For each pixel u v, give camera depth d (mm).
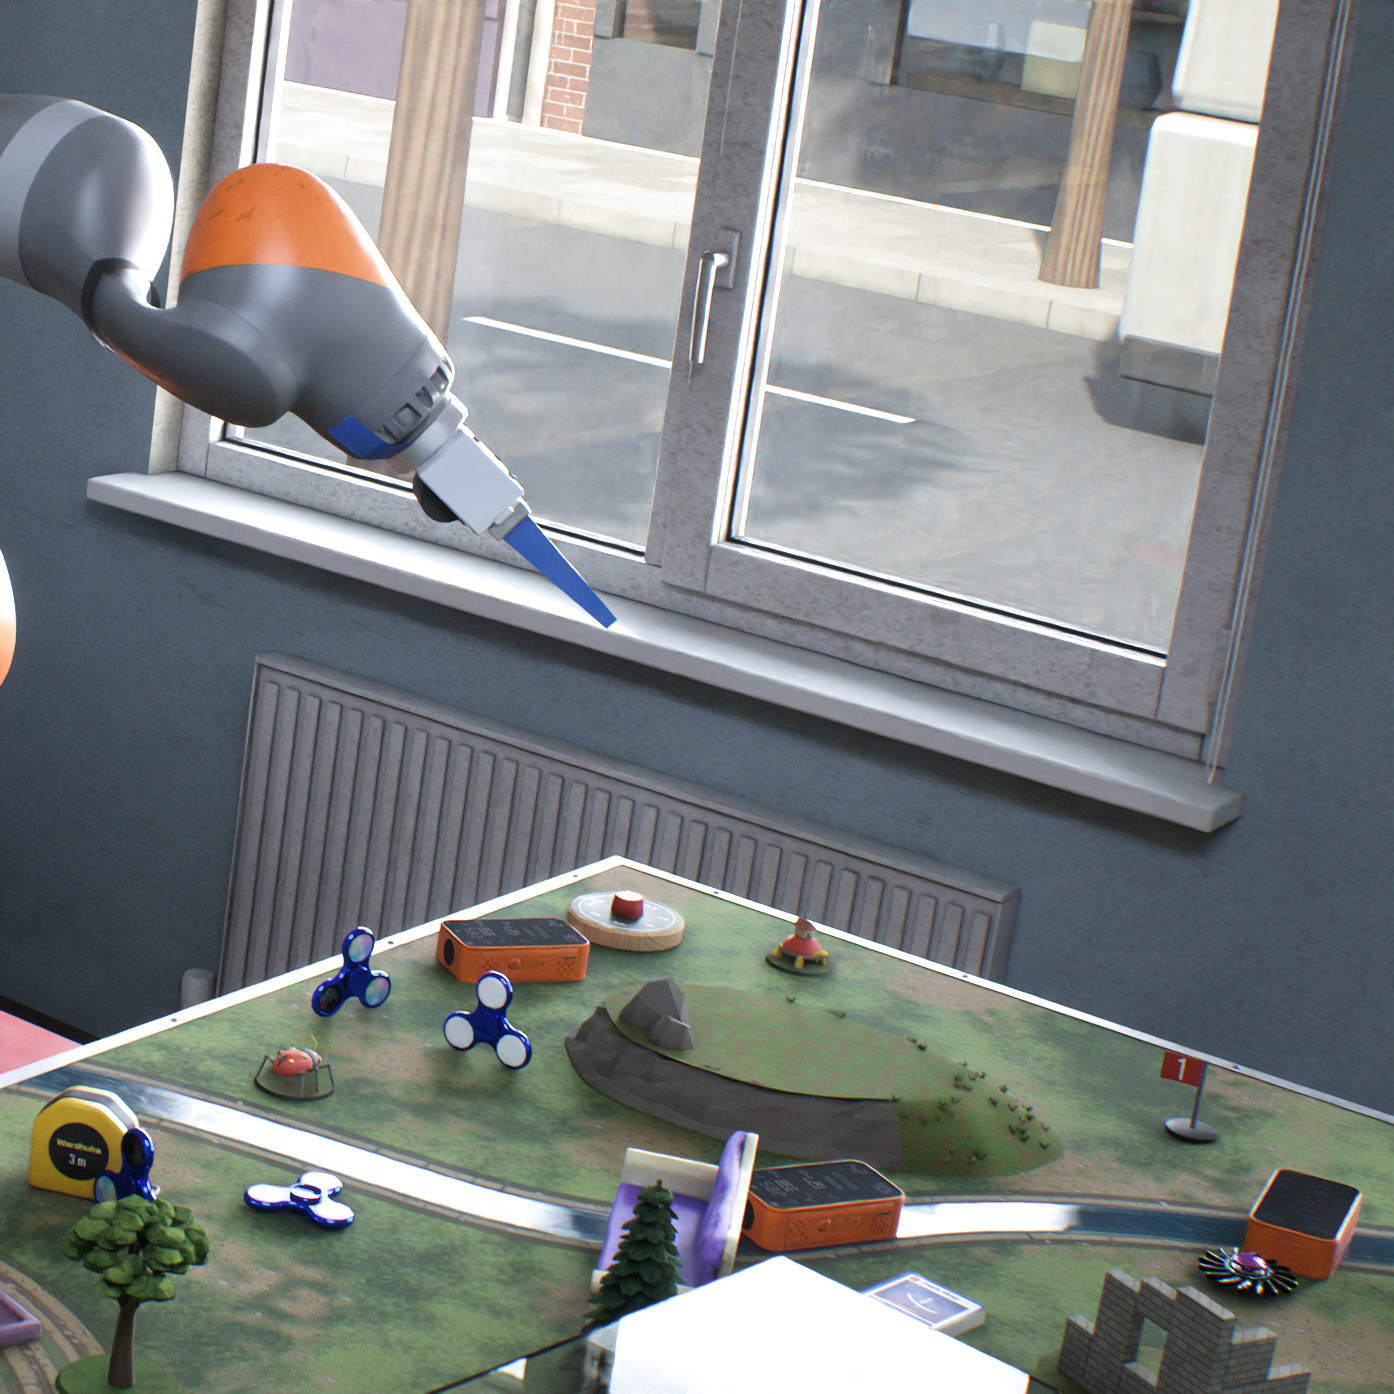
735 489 3856
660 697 3875
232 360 2149
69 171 2245
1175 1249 2275
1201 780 3440
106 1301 2052
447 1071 2474
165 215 2293
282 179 2180
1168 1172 2409
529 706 3997
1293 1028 3407
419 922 4076
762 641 3825
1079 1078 2578
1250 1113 2537
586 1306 2110
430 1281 2125
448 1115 2393
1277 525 3360
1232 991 3448
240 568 4264
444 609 4063
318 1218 2180
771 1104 2386
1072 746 3520
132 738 4418
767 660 3743
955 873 3610
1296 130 3331
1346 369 3293
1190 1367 1957
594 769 3880
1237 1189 2388
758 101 3736
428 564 4025
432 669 4085
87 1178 2189
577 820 3907
